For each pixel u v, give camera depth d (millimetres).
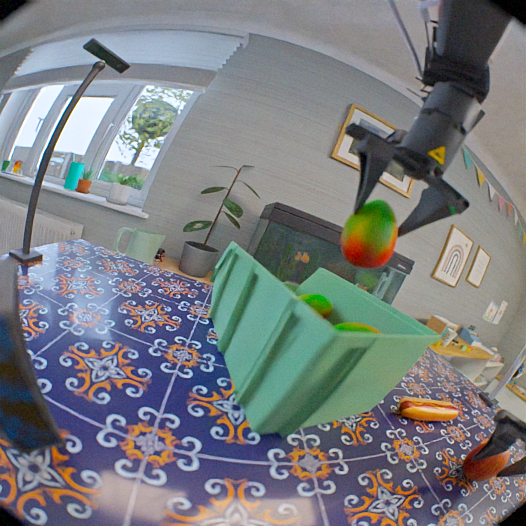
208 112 867
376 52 654
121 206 924
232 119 889
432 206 186
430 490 84
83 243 503
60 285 284
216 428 169
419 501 72
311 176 999
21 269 254
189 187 965
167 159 916
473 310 1379
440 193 180
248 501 89
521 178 874
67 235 837
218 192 985
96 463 78
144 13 488
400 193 1039
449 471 107
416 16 255
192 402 195
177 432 148
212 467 120
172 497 76
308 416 171
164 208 980
